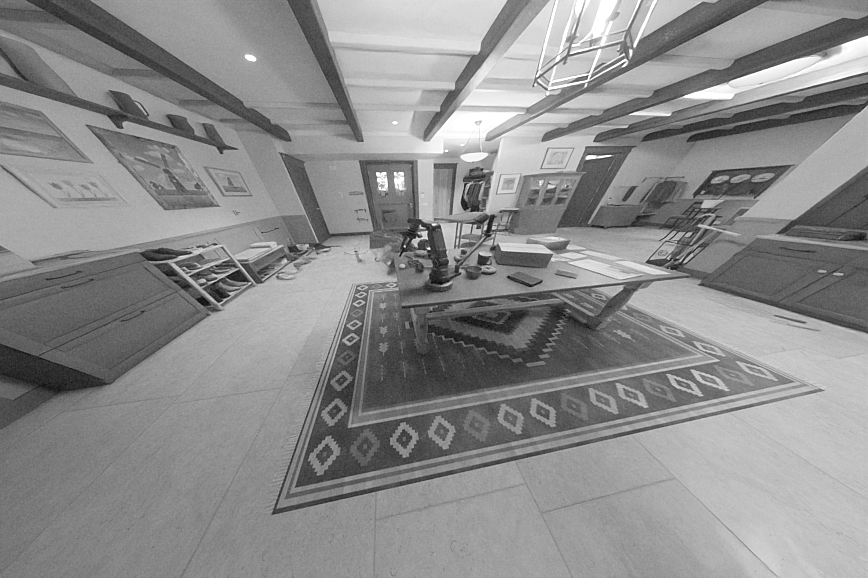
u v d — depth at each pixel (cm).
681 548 56.0
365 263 300.0
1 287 84.9
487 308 157.8
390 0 105.2
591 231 467.9
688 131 338.5
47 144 117.2
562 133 326.8
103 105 145.2
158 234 167.9
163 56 132.3
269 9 108.0
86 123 135.3
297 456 78.4
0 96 105.2
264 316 173.3
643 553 55.4
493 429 85.1
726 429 82.7
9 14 103.7
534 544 57.4
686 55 158.2
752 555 54.6
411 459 76.4
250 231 279.8
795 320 144.2
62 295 100.4
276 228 342.2
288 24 117.7
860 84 215.6
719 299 174.8
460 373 112.0
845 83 213.2
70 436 88.2
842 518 60.0
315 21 100.9
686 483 68.1
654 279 96.7
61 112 125.1
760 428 82.7
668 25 125.5
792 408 89.5
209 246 189.2
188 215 195.7
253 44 132.0
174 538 60.5
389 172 445.0
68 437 87.8
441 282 90.8
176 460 78.7
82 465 78.2
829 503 62.9
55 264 101.6
